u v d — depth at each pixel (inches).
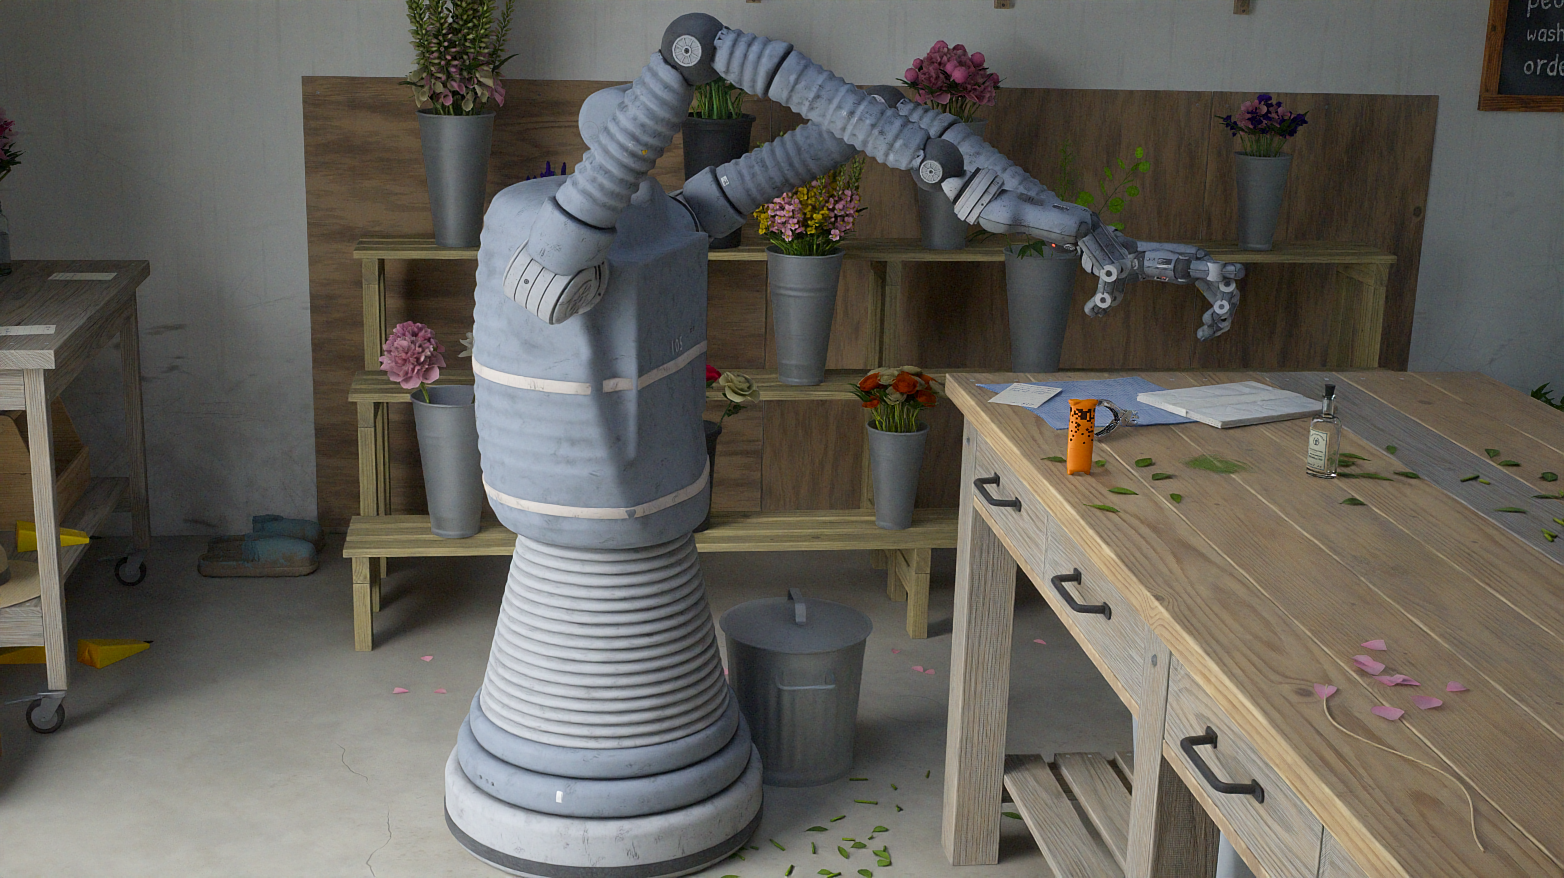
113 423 200.95
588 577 132.55
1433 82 210.07
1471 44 209.50
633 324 126.44
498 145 198.37
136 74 192.07
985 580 132.46
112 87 192.10
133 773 148.88
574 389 125.97
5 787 145.89
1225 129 208.11
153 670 168.90
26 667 168.72
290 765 151.07
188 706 161.57
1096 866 123.62
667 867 133.71
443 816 143.34
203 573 192.38
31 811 142.19
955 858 137.85
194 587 189.61
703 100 199.92
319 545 200.15
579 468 127.72
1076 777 136.46
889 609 189.08
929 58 190.92
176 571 193.97
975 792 136.66
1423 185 212.78
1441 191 213.52
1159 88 206.22
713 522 183.56
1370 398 129.17
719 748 137.89
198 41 192.02
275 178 196.54
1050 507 106.73
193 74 192.79
